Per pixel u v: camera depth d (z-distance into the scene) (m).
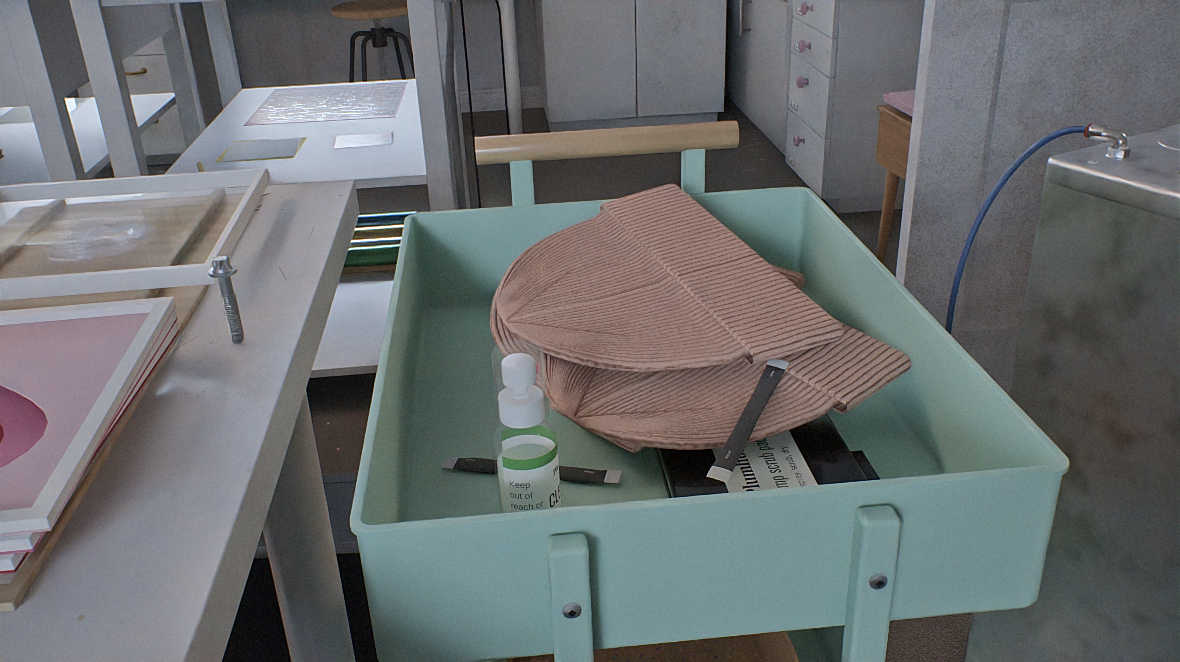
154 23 2.297
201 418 0.494
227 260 0.545
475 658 0.481
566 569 0.443
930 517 0.470
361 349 2.069
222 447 0.469
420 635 0.471
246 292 0.631
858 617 0.472
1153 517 0.710
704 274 0.684
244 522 0.431
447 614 0.468
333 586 0.897
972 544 0.479
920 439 0.630
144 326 0.518
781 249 0.855
